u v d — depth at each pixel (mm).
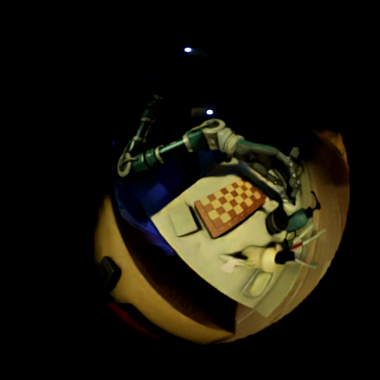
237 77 929
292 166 93
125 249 182
